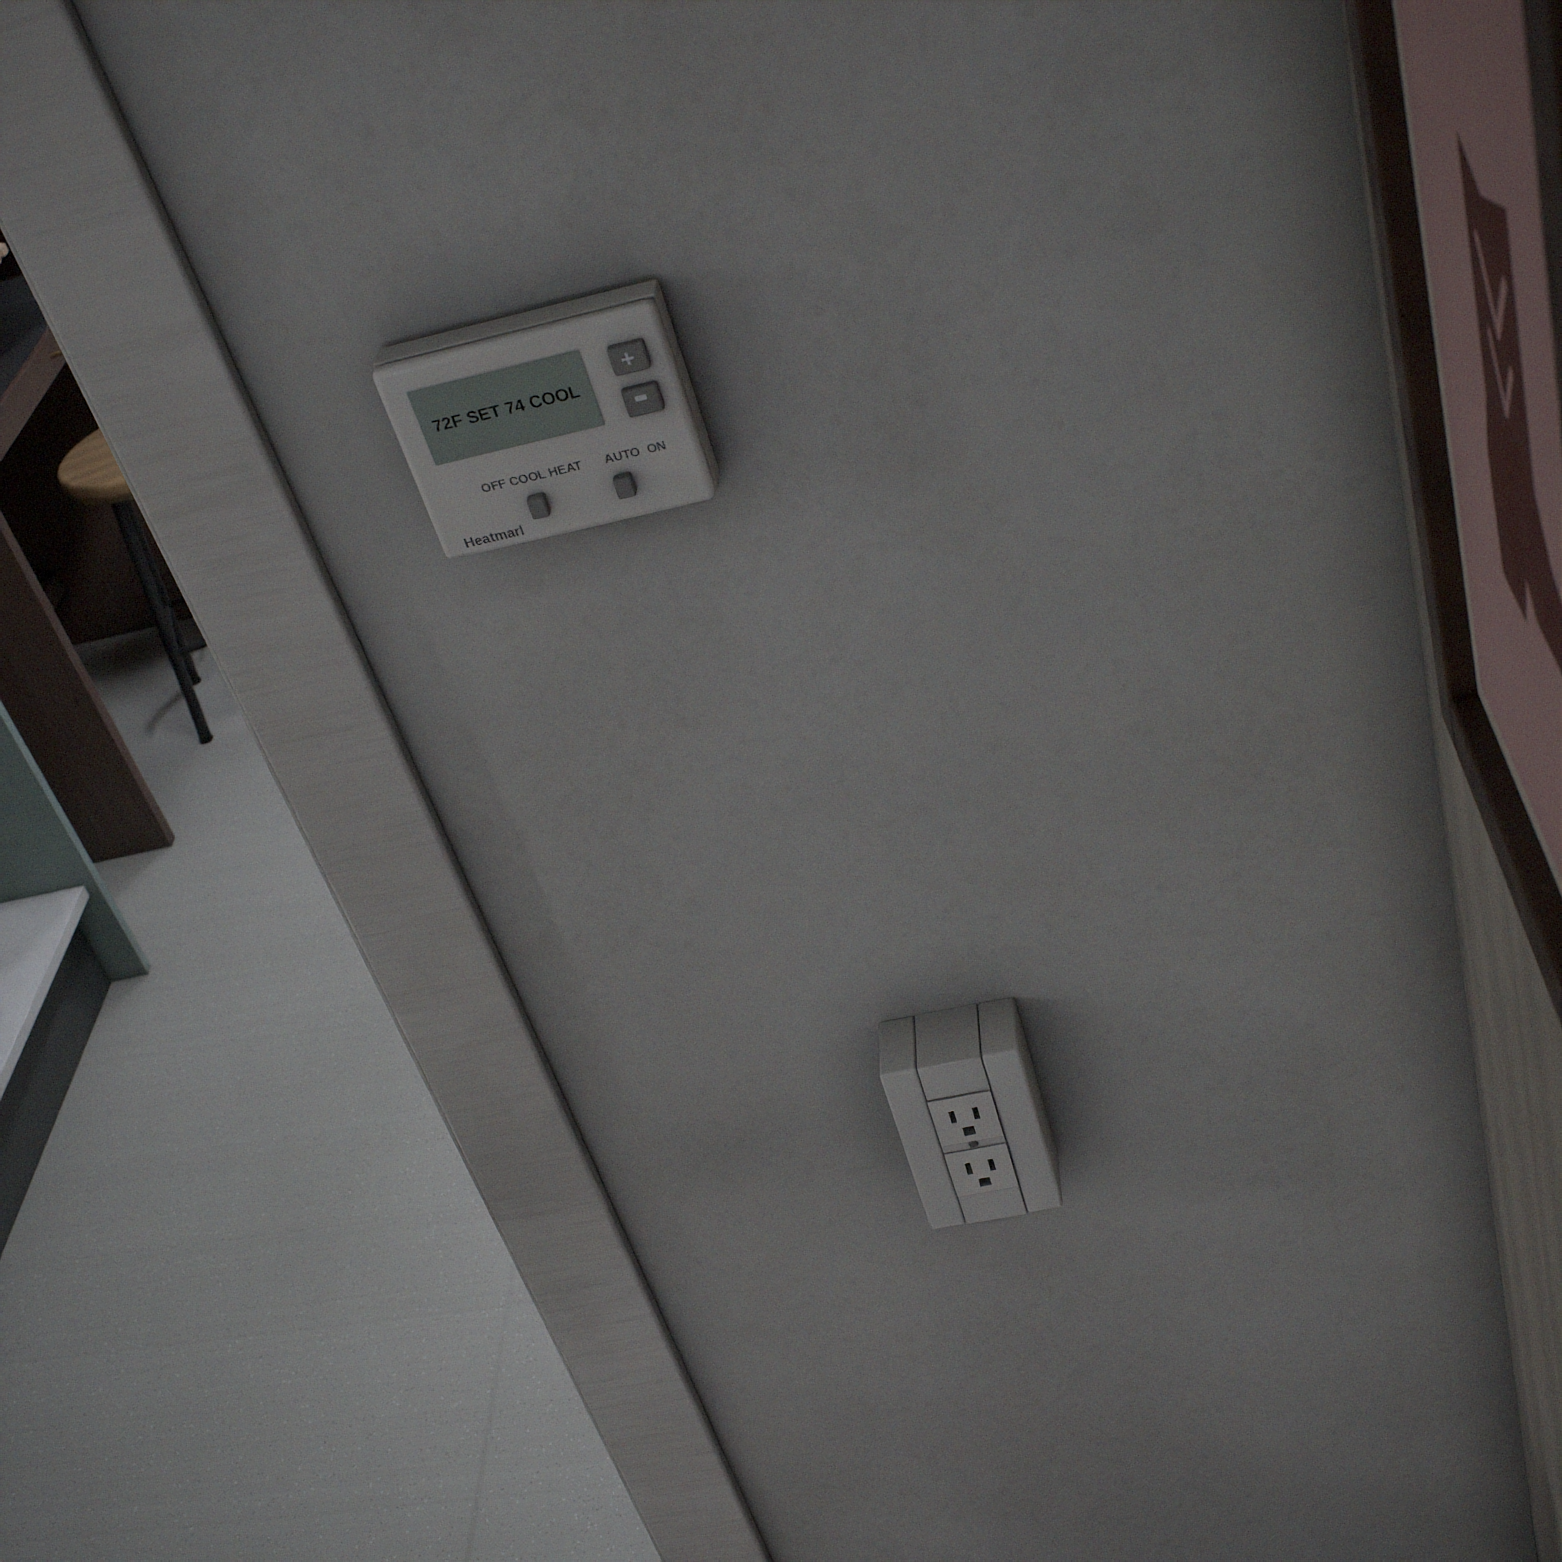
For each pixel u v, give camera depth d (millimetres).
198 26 900
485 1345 2557
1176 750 1097
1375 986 1184
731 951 1177
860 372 983
